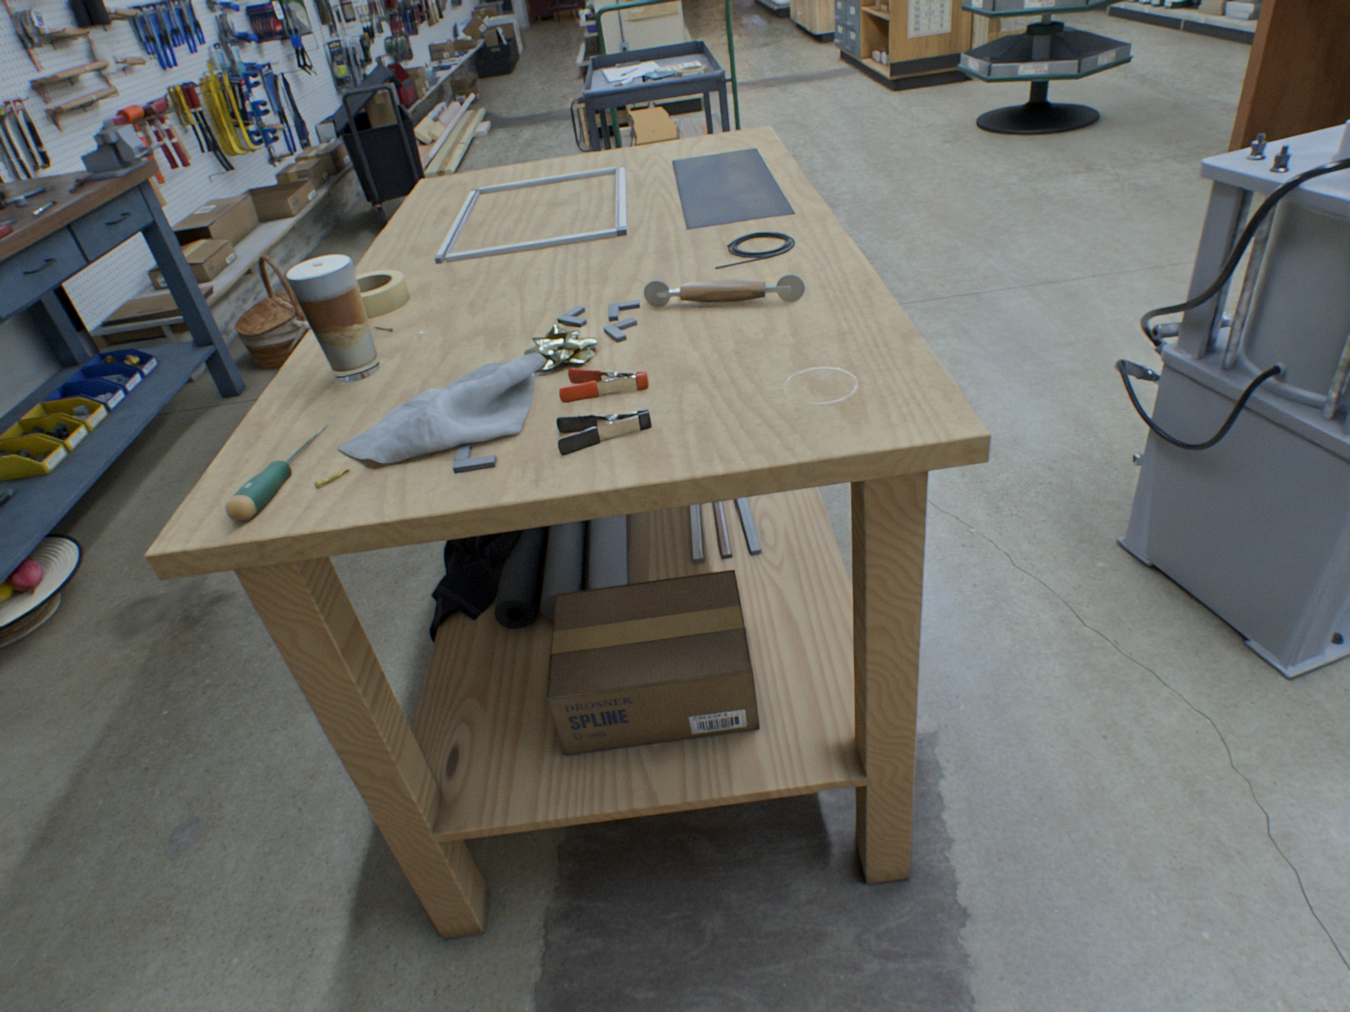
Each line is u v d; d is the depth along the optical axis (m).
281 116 5.066
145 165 2.707
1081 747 1.469
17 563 2.030
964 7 4.703
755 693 1.211
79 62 3.344
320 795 1.595
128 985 1.336
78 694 1.914
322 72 5.909
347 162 5.110
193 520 0.864
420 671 1.836
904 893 1.299
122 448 2.467
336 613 0.977
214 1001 1.297
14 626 2.107
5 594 2.102
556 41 11.392
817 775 1.177
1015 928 1.235
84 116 3.330
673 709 1.217
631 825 1.459
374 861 1.464
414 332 1.205
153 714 1.830
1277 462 1.433
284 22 5.221
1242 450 1.496
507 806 1.200
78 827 1.605
